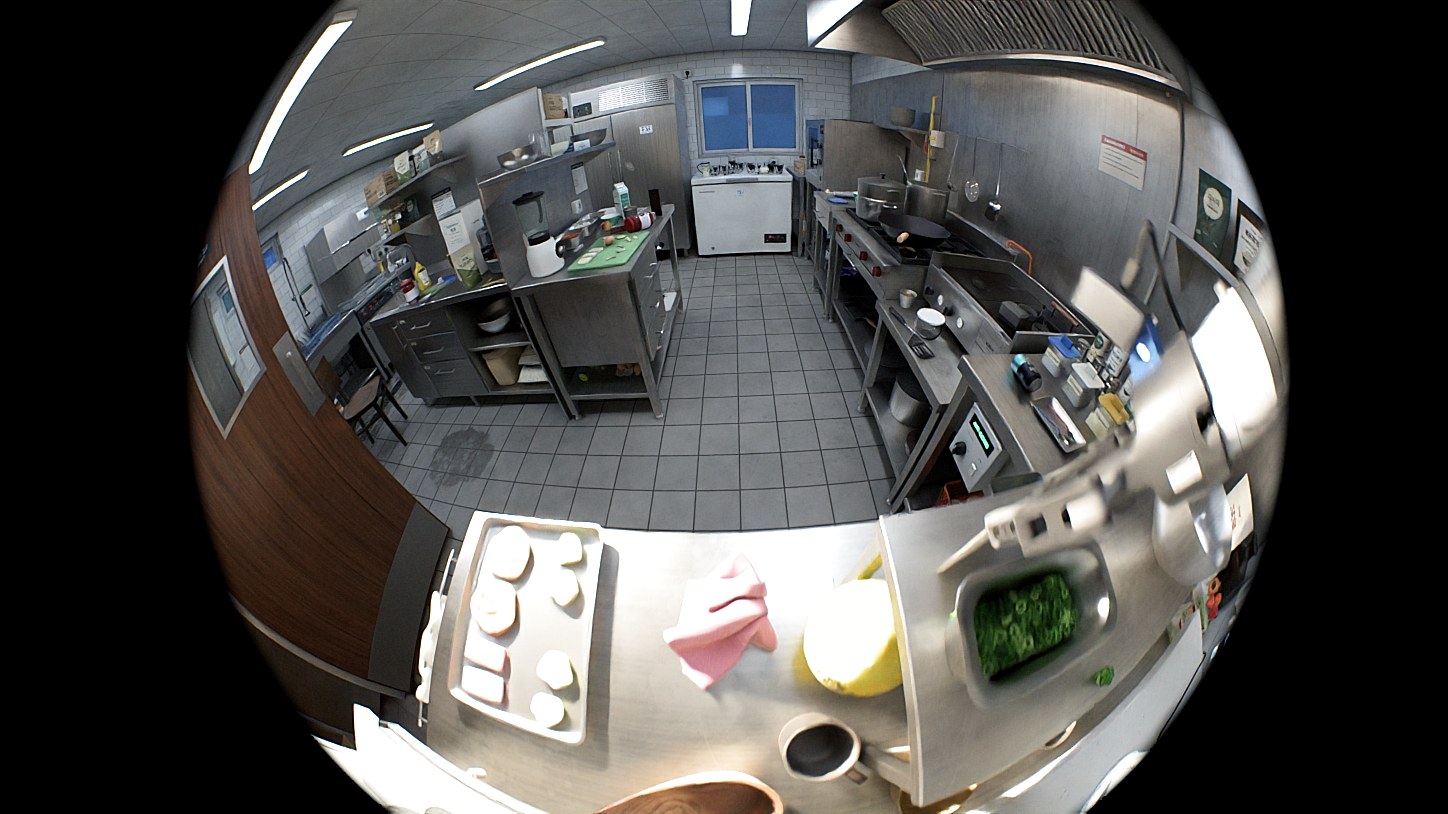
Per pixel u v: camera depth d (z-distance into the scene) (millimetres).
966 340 1058
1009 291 1103
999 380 721
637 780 209
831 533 492
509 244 1241
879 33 1242
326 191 1238
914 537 266
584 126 2474
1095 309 103
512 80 1885
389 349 1541
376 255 2272
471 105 2069
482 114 1188
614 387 1774
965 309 1046
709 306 2733
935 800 76
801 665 344
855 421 1772
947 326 1242
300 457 448
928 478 1263
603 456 1668
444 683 249
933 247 1329
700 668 342
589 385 1795
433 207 1500
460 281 1512
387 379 2256
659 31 1694
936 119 1557
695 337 2413
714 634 348
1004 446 641
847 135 2019
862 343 1951
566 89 2645
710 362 2196
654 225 1744
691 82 2769
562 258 1369
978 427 732
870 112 2492
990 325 909
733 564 461
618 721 278
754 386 2012
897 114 1712
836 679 253
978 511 273
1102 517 76
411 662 655
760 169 3043
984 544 247
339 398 1799
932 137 1597
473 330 1667
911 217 1504
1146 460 69
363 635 470
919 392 1383
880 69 2025
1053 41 380
